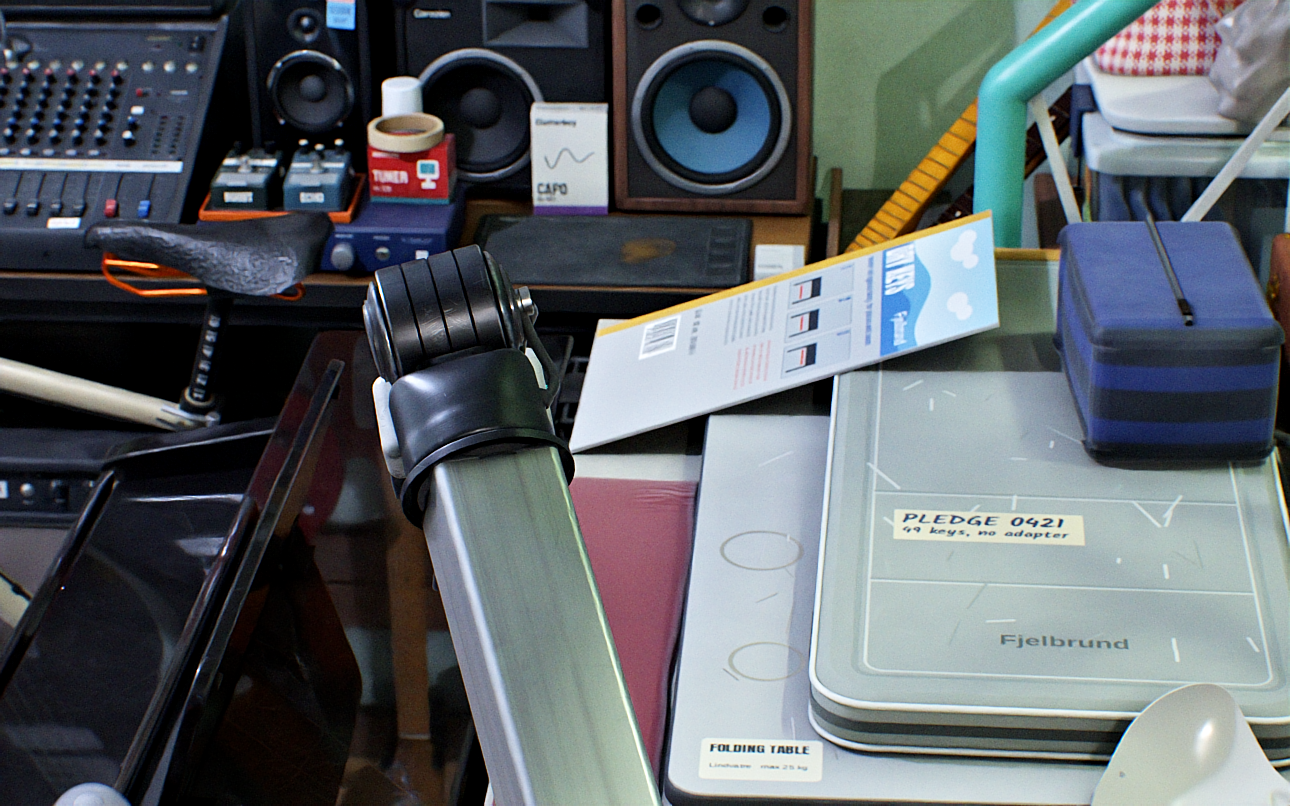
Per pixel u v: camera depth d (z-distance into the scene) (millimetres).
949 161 3704
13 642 2685
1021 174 3151
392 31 3885
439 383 1534
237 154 3693
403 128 3693
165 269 3252
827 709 2129
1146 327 2394
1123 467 2442
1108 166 3237
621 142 3750
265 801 2179
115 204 3618
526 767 1421
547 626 1465
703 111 3748
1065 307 2557
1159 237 2563
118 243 3248
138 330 4018
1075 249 2547
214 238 3233
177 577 2788
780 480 2529
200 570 2794
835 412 2551
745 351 2734
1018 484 2414
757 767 2112
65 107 3748
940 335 2607
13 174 3673
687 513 2560
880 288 2756
